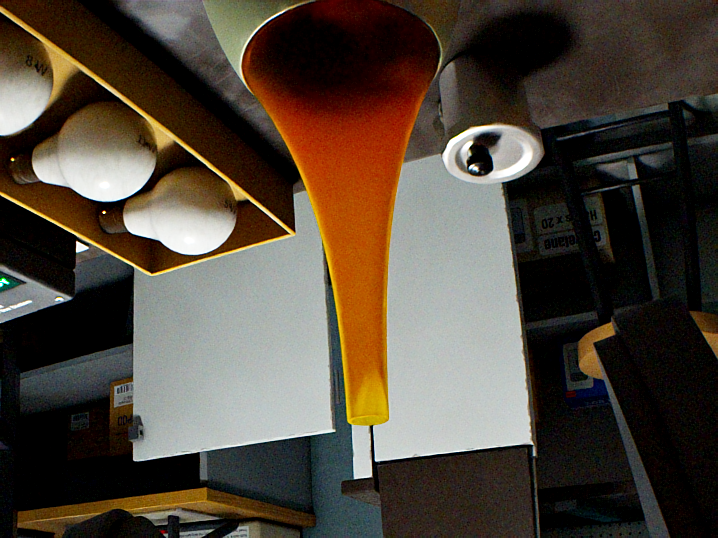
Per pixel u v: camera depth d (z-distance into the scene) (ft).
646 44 1.233
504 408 4.851
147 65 1.359
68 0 1.181
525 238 6.165
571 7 1.168
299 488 7.886
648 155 5.508
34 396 8.501
